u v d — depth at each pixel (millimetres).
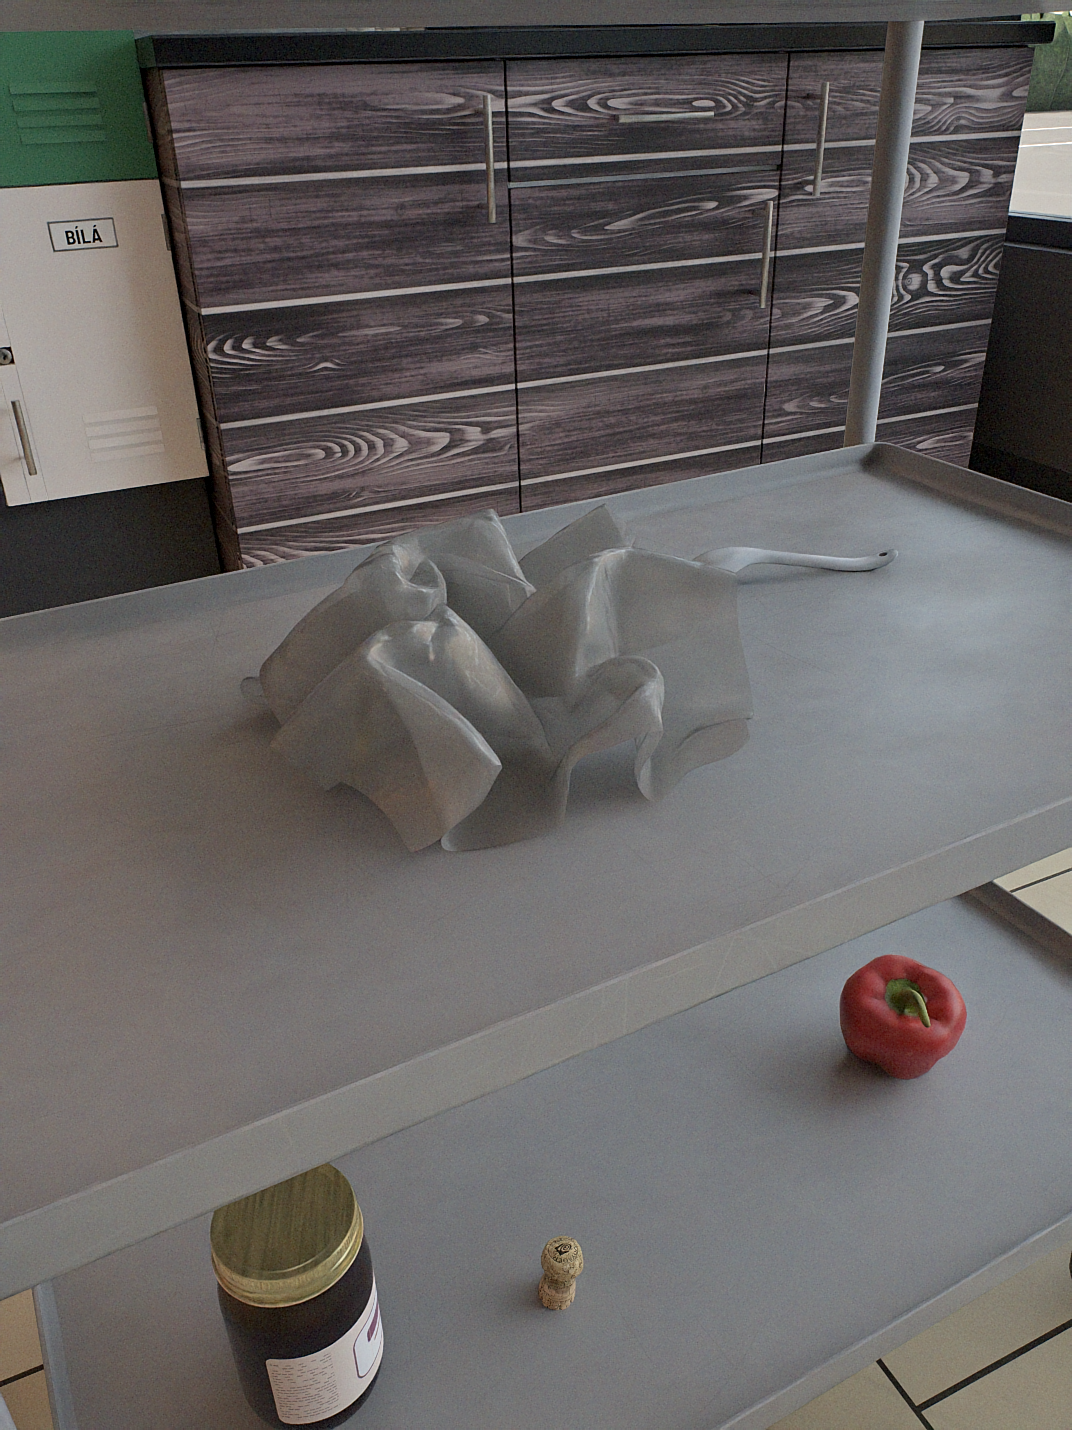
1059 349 2373
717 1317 656
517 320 1847
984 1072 810
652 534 831
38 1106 379
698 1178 739
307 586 760
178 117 1524
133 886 482
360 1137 368
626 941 443
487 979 427
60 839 514
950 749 560
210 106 1534
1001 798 522
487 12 523
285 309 1688
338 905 467
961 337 2248
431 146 1675
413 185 1688
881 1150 754
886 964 805
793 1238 699
